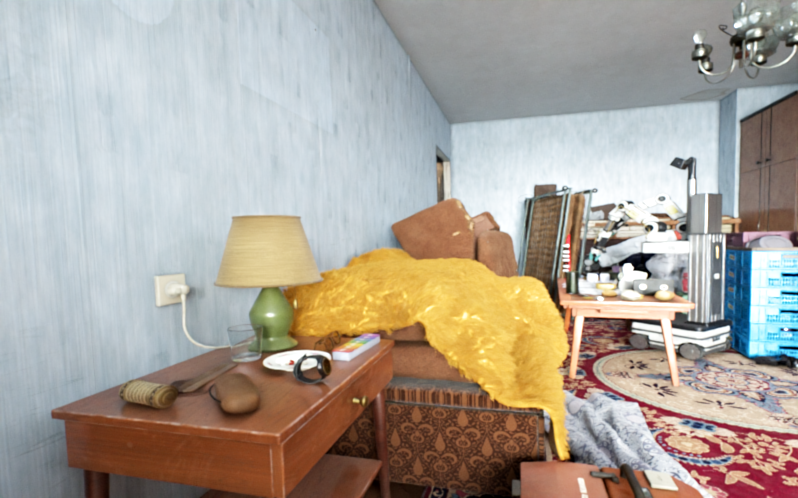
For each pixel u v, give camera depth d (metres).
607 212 4.780
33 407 0.737
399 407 1.241
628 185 4.830
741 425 1.670
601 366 2.455
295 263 1.020
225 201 1.226
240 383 0.723
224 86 1.228
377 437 1.141
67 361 0.794
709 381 2.172
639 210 2.742
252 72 1.358
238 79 1.290
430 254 2.347
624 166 4.827
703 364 2.455
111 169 0.884
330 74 1.923
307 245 1.082
